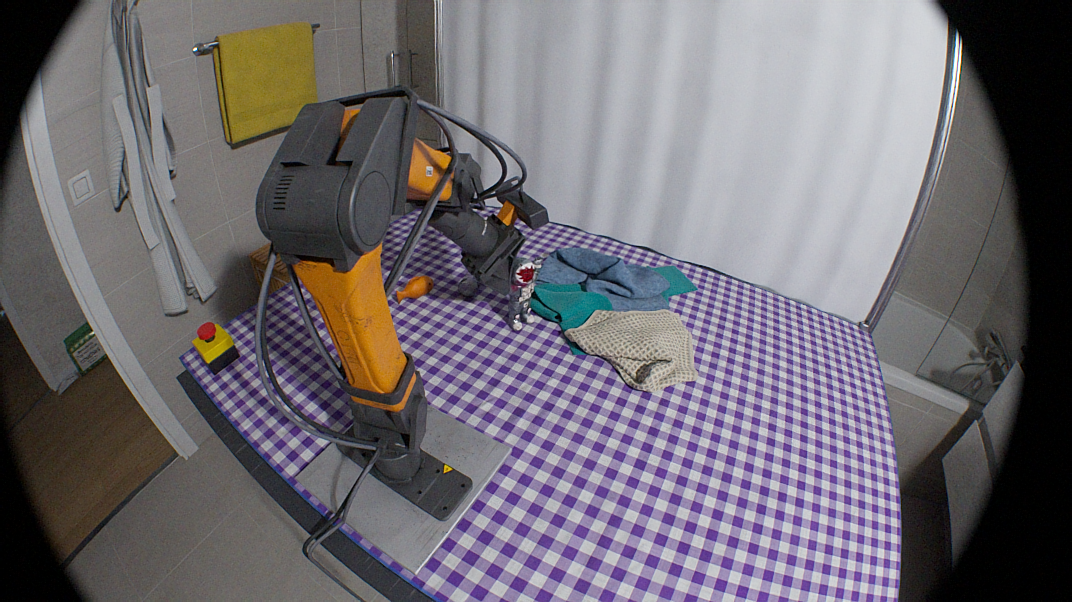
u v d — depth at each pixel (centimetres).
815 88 61.8
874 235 68.4
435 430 56.8
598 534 44.9
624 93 86.4
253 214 128.6
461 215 56.8
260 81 101.9
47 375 122.8
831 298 81.0
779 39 61.0
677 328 73.5
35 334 113.9
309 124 27.8
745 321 80.1
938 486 89.3
